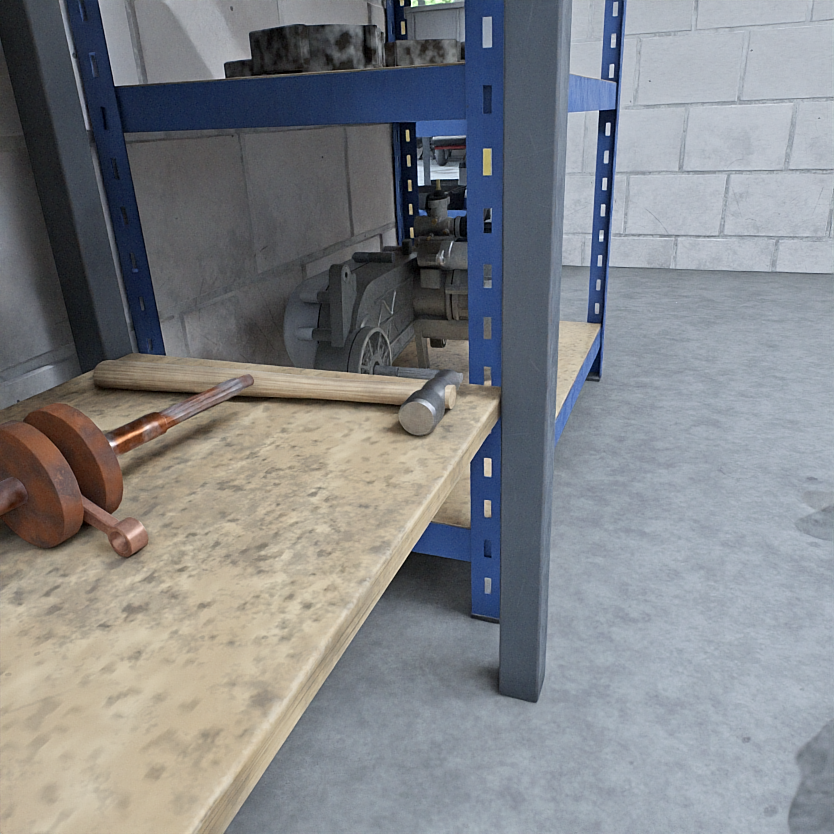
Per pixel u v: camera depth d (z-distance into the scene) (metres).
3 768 0.267
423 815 0.593
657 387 1.467
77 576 0.380
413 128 1.478
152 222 0.849
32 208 0.694
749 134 2.269
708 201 2.385
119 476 0.409
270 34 0.741
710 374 1.524
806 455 1.162
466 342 1.405
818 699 0.690
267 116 0.676
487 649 0.773
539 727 0.673
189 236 0.914
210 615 0.345
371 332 0.949
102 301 0.711
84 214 0.679
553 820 0.584
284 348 1.162
